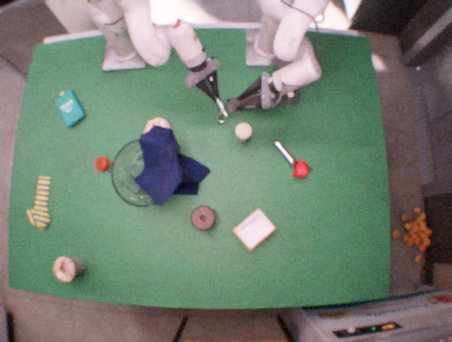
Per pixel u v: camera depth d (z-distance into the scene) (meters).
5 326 1.614
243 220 1.110
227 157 1.146
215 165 1.141
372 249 1.091
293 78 0.844
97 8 0.893
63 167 1.139
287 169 1.140
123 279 1.072
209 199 1.121
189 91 1.188
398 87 2.001
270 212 1.114
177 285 1.071
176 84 1.193
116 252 1.088
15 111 1.966
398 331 0.998
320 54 1.220
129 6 0.714
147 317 1.750
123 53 1.153
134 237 1.098
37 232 1.095
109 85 1.194
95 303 1.758
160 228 1.104
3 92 1.994
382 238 1.098
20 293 1.754
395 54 2.047
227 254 1.090
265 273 1.079
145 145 0.962
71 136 1.159
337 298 1.062
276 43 0.783
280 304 1.060
